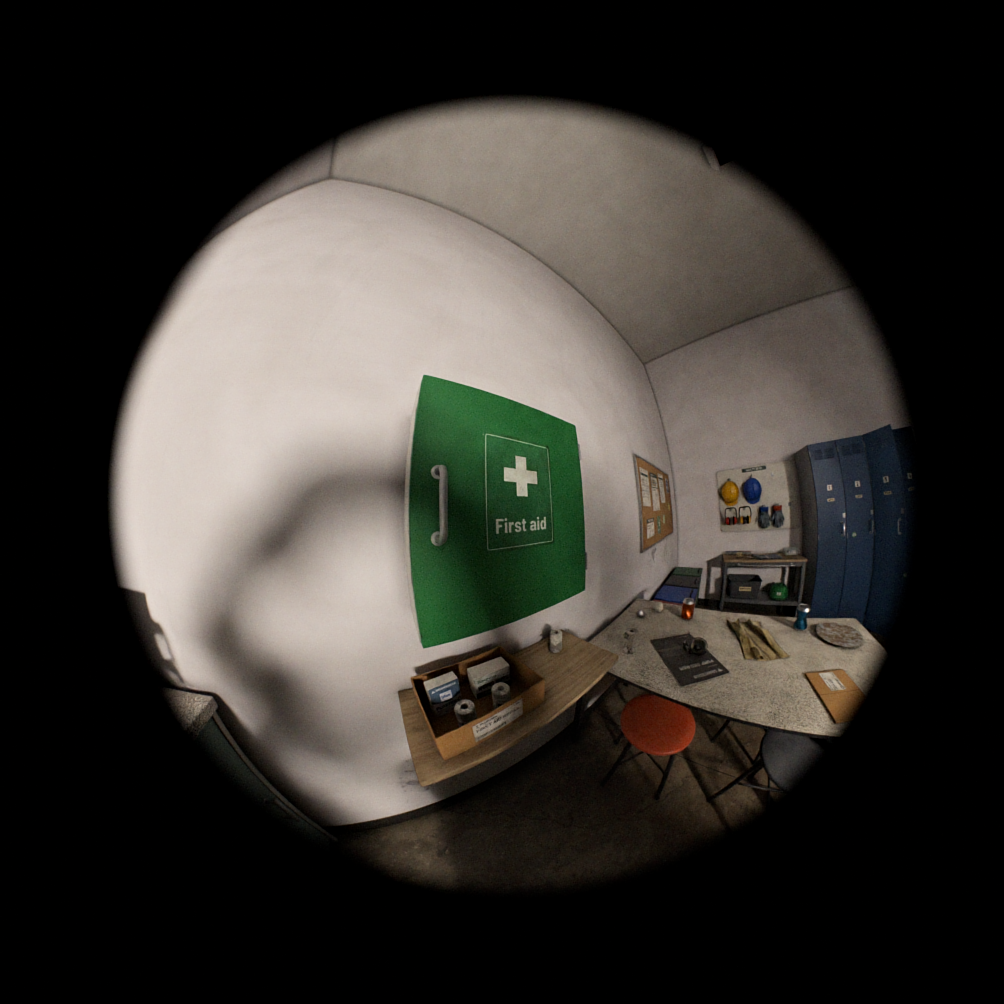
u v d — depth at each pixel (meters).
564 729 0.617
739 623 0.453
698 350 1.609
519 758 0.449
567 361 0.898
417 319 0.445
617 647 0.628
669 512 1.769
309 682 0.197
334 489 0.321
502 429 0.387
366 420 0.368
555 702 0.310
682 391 1.925
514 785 0.343
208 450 0.125
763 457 1.171
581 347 1.046
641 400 1.701
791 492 0.901
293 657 0.195
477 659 0.412
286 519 0.250
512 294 0.731
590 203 0.464
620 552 0.976
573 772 0.386
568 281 1.252
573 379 0.898
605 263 0.988
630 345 2.022
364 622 0.316
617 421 1.155
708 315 1.157
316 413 0.296
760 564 1.016
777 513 1.006
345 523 0.329
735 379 1.306
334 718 0.195
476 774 0.332
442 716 0.260
